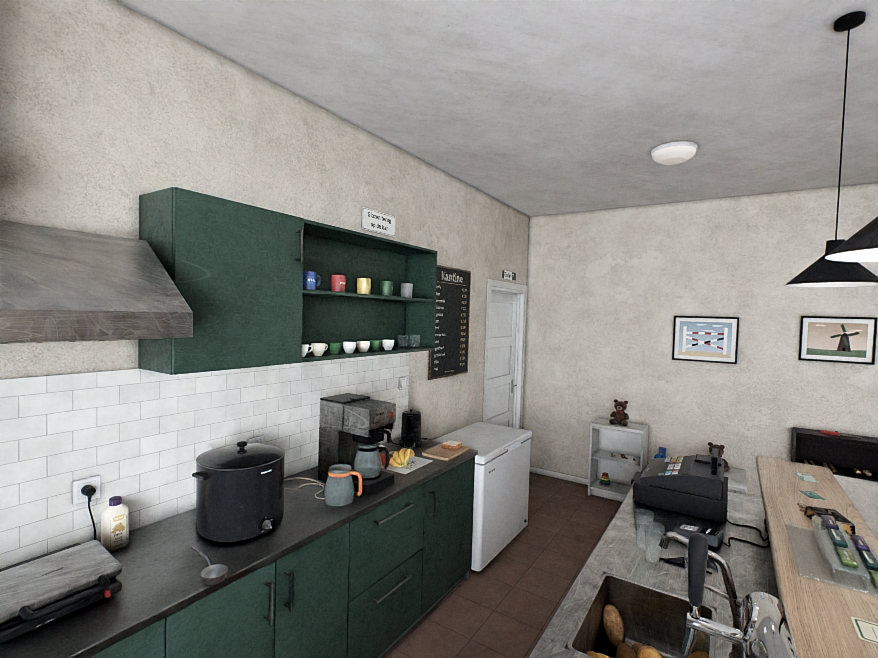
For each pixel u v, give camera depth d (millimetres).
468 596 2916
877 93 2240
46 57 1555
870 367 3672
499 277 4638
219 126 2081
